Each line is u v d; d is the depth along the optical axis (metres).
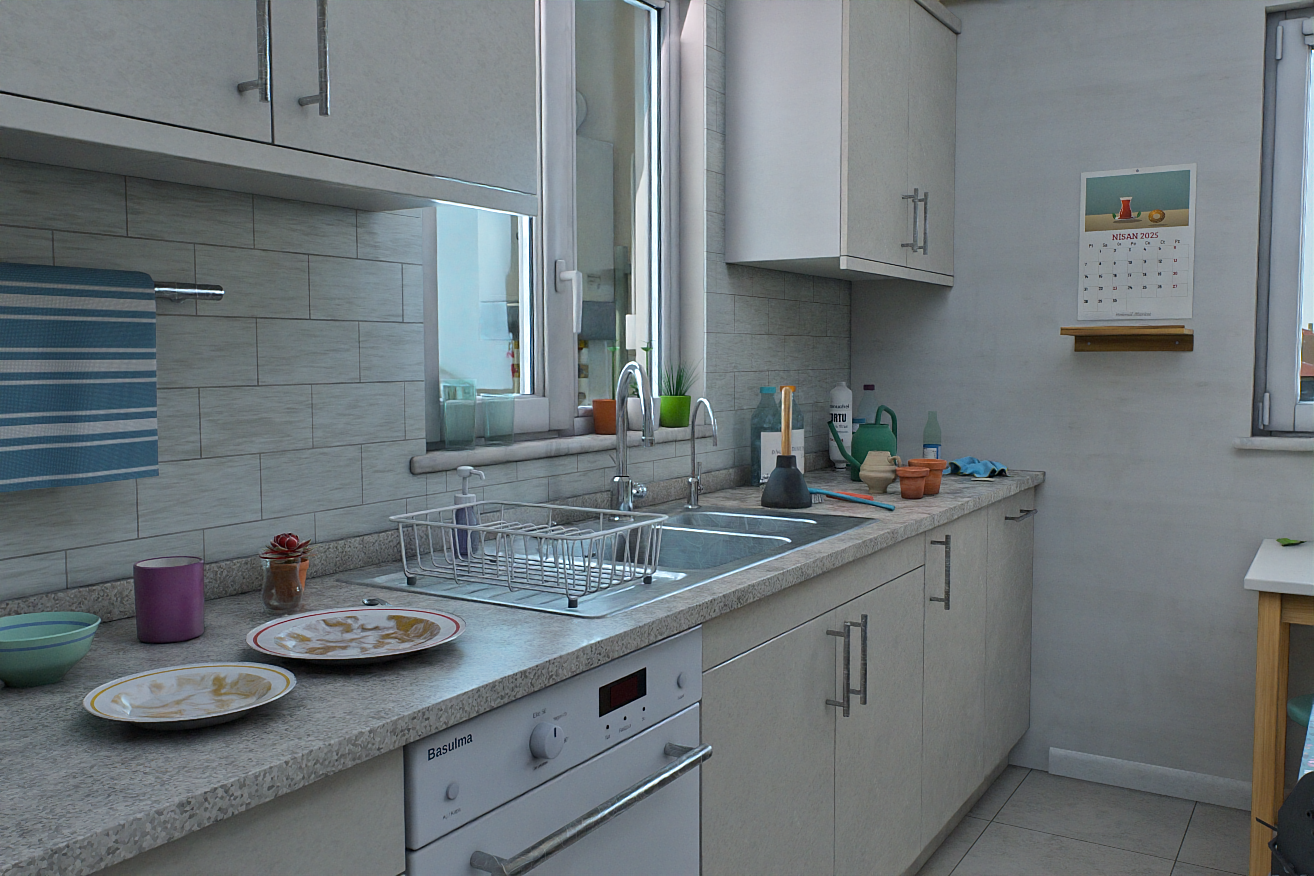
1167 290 3.095
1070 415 3.254
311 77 1.305
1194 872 2.693
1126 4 3.109
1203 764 3.124
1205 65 3.015
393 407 1.889
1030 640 3.339
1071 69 3.195
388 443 1.882
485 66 1.563
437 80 1.483
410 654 1.275
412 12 1.440
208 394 1.583
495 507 2.124
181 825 0.870
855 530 2.195
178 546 1.551
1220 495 3.060
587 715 1.377
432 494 1.977
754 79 2.789
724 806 1.706
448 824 1.168
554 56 2.321
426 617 1.393
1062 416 3.266
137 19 1.118
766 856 1.838
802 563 1.849
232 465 1.621
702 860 1.653
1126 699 3.221
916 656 2.451
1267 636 2.485
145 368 1.418
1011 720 3.179
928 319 3.459
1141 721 3.203
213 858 0.932
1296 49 2.943
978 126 3.343
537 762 1.294
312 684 1.173
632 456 2.523
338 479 1.792
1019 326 3.315
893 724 2.340
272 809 0.981
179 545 1.552
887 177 2.901
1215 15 2.996
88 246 1.426
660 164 2.754
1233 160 2.994
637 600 1.554
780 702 1.864
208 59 1.189
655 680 1.510
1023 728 3.303
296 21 1.284
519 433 2.269
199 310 1.566
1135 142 3.118
